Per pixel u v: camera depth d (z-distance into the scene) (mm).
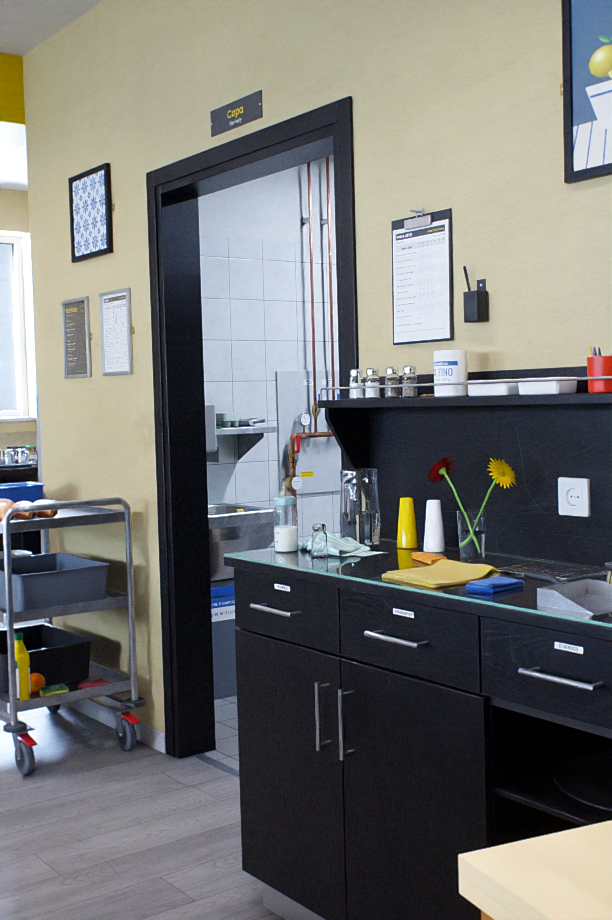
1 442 7836
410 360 2917
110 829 3381
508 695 2035
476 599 2097
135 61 4036
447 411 2771
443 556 2668
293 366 5589
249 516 4250
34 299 4888
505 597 2109
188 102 3753
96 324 4405
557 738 2215
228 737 4274
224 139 3585
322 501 5719
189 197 4001
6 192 7815
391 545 2891
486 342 2692
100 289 4360
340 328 3142
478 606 2058
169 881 3003
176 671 4017
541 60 2509
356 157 3053
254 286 5436
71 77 4473
